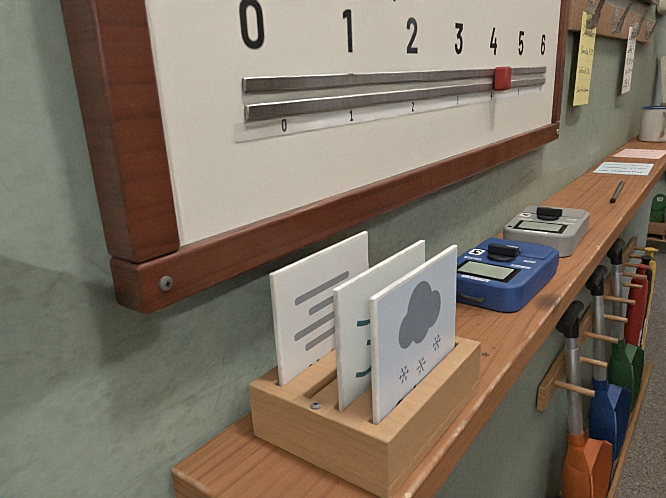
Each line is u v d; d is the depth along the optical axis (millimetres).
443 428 291
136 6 200
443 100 435
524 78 591
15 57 193
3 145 194
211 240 250
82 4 190
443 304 297
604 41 985
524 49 577
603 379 1243
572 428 1063
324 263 303
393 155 383
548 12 625
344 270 321
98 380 240
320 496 253
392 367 257
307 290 294
